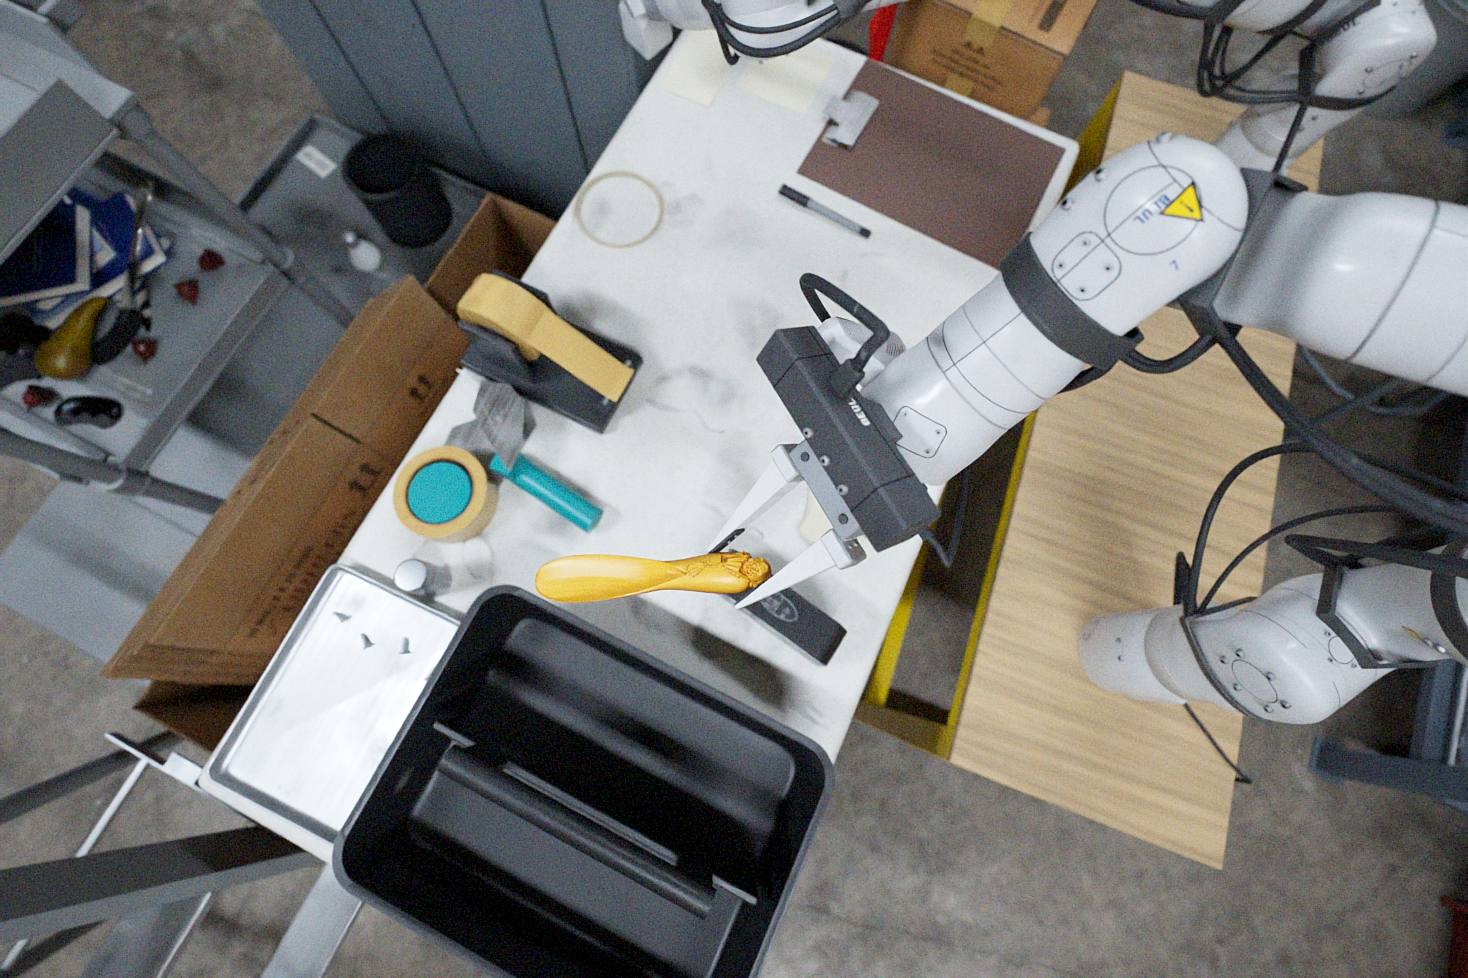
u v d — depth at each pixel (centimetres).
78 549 137.3
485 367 88.6
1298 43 206.7
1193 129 110.6
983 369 37.5
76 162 78.8
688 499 86.6
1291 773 147.8
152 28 196.4
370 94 158.3
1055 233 34.5
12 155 73.2
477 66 130.2
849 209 99.6
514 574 83.4
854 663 81.5
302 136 163.7
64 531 138.3
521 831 75.1
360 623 81.0
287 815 74.1
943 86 129.8
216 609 104.1
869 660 81.8
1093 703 84.9
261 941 133.9
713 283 95.5
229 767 76.2
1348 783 147.6
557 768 74.3
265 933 134.3
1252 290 34.9
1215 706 85.2
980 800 144.6
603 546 84.7
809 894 138.8
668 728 78.5
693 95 104.3
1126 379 97.6
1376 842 144.4
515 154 152.5
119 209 108.1
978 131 103.8
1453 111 200.9
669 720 78.8
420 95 148.8
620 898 73.6
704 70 105.7
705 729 78.6
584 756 77.4
